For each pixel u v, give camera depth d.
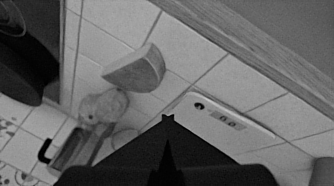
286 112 0.358
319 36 0.427
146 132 0.094
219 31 0.283
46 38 0.432
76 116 0.756
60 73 0.531
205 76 0.360
